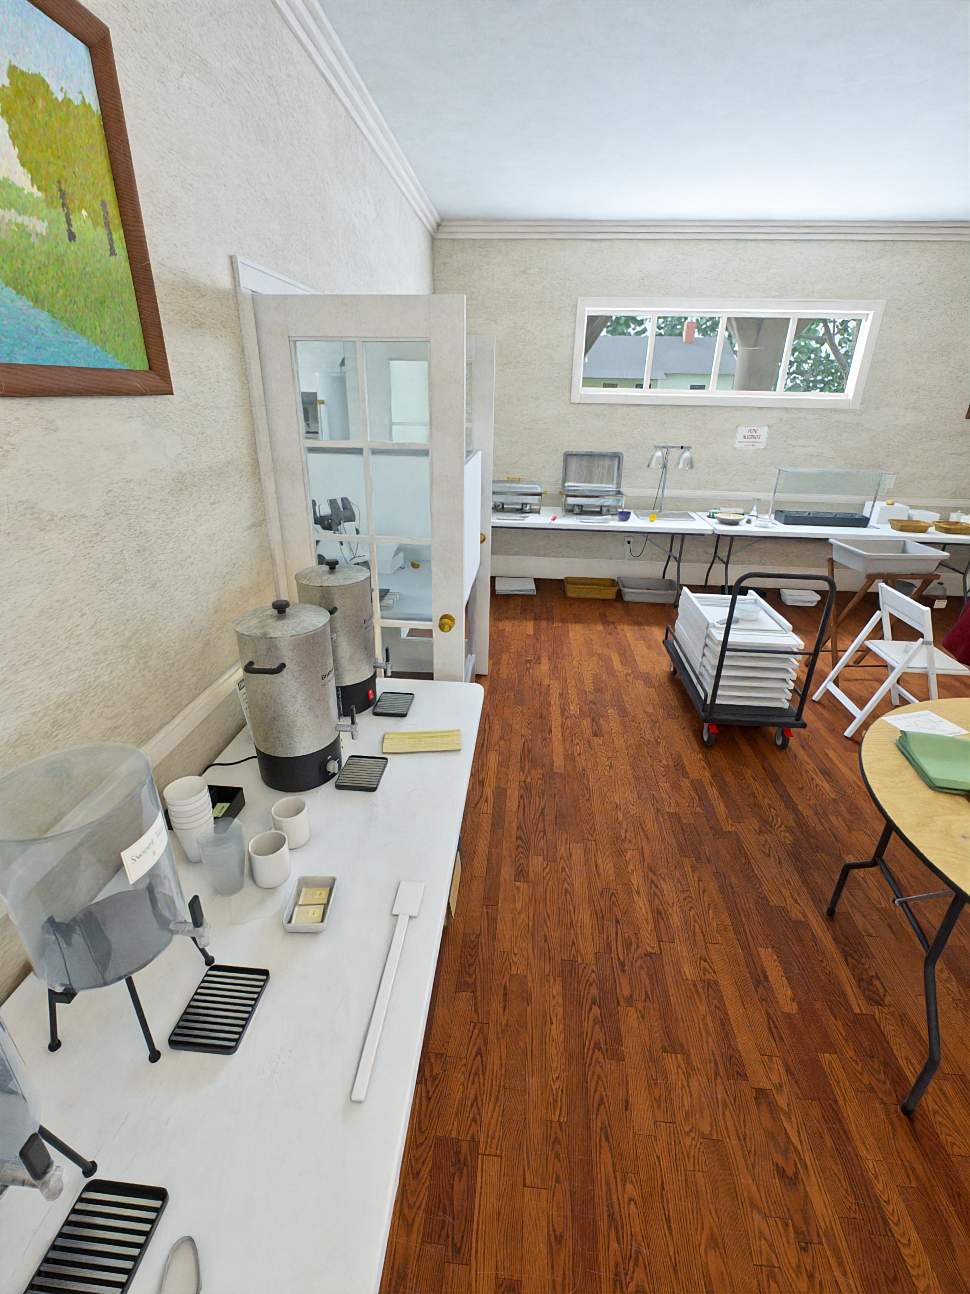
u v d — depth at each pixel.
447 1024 1.746
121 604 1.347
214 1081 0.922
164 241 1.431
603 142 3.200
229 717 1.874
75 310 1.153
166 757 1.549
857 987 1.877
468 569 2.881
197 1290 0.698
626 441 5.377
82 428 1.203
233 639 1.875
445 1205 1.355
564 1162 1.435
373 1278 0.720
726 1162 1.440
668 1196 1.377
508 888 2.230
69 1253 0.722
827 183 3.734
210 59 1.580
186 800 1.262
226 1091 0.909
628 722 3.373
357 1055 0.963
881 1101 1.571
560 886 2.244
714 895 2.216
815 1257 1.281
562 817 2.609
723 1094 1.582
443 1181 1.396
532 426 5.394
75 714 1.224
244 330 1.820
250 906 1.236
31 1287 0.698
